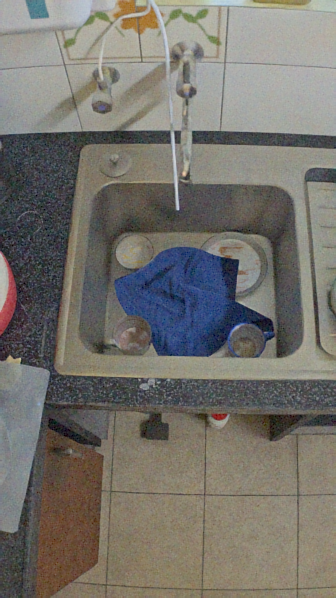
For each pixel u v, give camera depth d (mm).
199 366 892
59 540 1028
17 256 983
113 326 1126
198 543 1525
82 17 556
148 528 1546
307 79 916
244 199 1074
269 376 880
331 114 1003
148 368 892
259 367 888
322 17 774
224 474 1601
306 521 1536
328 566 1481
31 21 549
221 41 842
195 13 786
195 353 1097
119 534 1541
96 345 1058
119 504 1575
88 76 931
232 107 1004
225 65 897
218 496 1576
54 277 964
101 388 885
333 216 999
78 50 868
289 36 821
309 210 1004
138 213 1136
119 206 1111
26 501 817
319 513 1543
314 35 813
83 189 1030
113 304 1145
